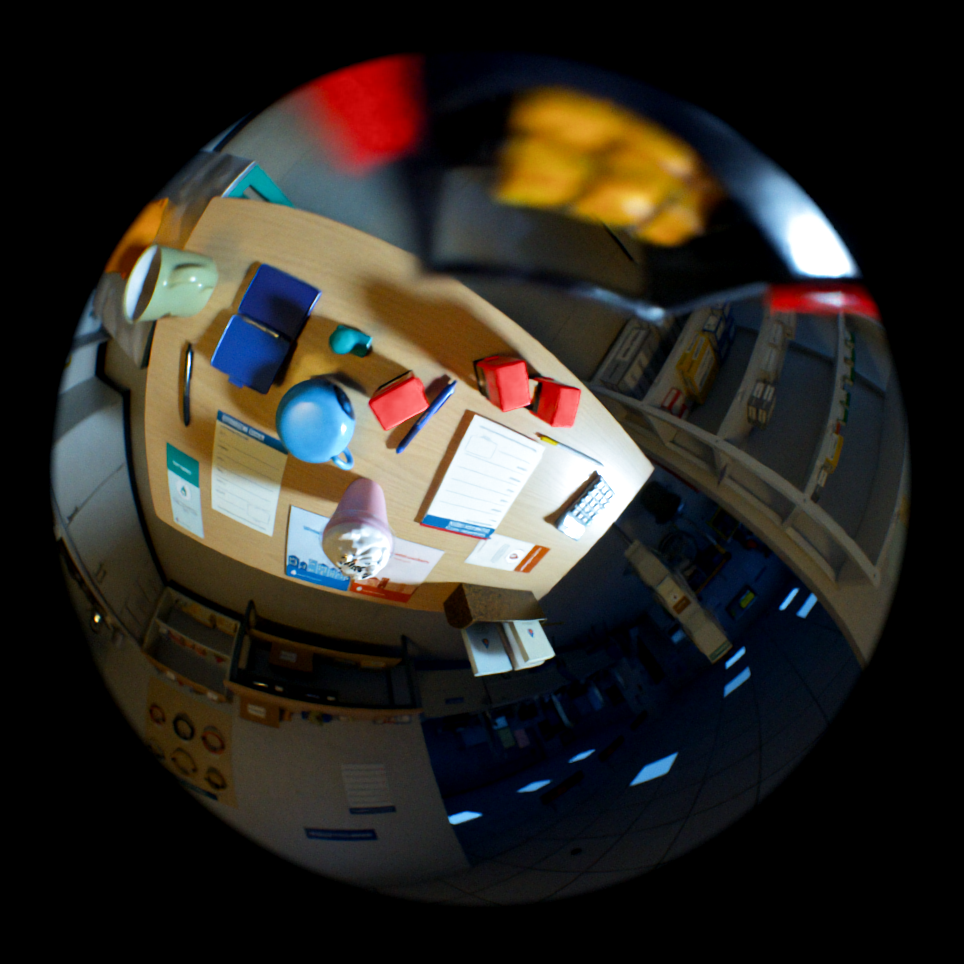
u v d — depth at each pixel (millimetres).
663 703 3204
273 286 172
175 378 157
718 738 714
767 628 2029
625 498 603
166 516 230
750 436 639
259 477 296
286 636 1638
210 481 259
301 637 1694
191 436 212
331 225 161
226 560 1062
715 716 1195
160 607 626
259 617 1414
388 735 1405
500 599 585
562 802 1202
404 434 348
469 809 1598
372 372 289
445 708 1999
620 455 509
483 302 281
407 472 380
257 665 1205
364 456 344
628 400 897
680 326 912
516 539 541
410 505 413
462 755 3652
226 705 643
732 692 1382
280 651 1287
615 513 623
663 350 1013
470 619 485
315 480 336
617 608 3803
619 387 1007
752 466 422
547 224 721
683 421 664
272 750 613
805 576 293
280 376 244
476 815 1329
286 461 304
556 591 2383
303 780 530
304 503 347
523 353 335
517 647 537
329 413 242
